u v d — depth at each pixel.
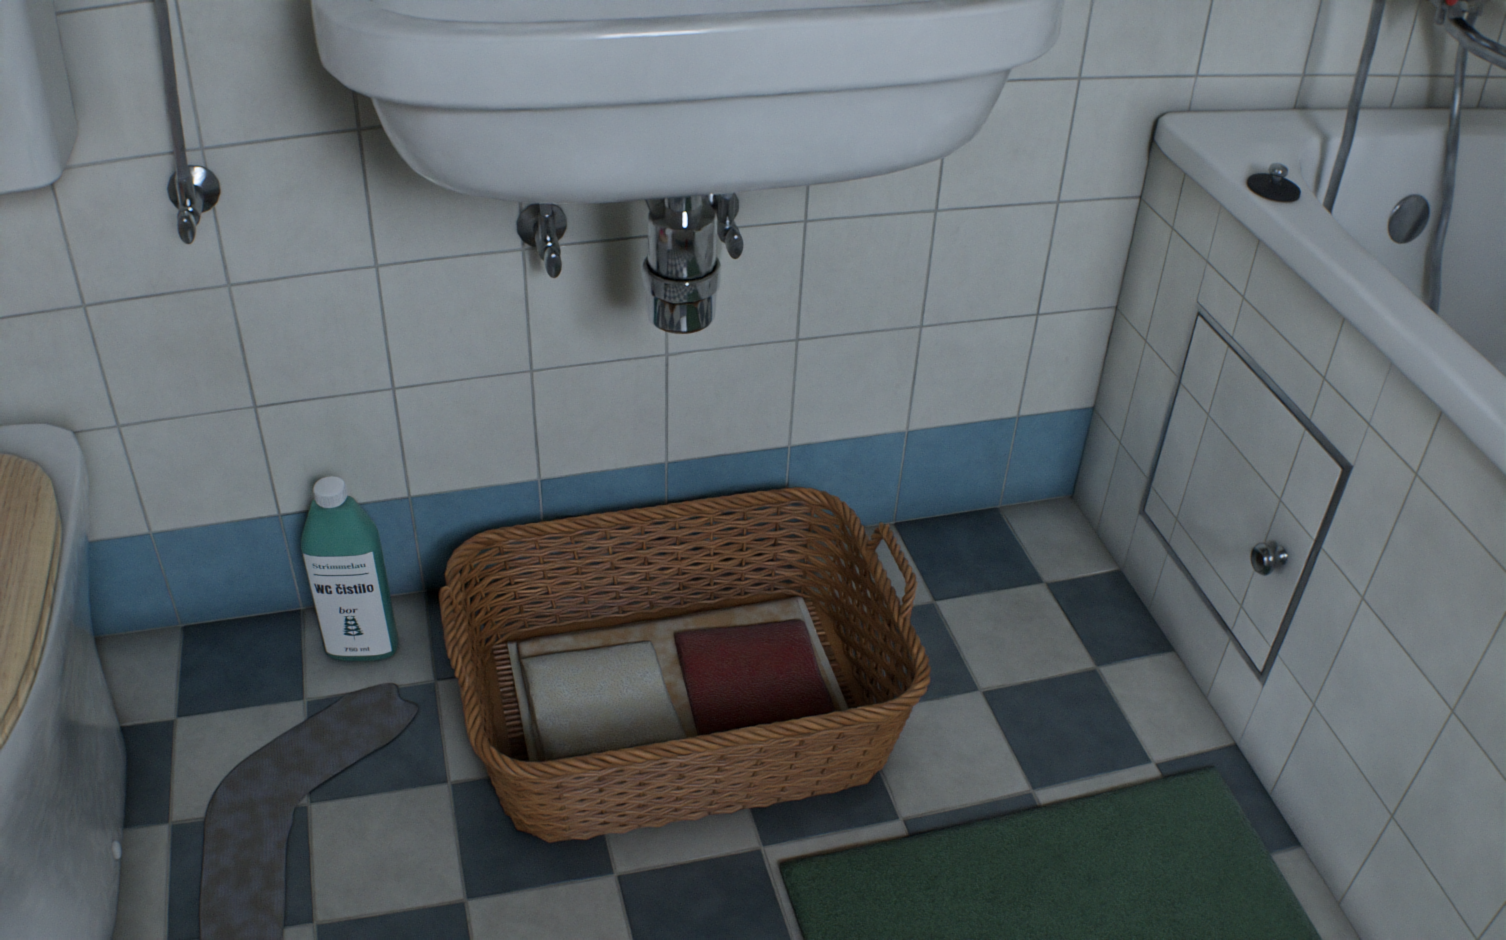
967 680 1.509
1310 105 1.459
